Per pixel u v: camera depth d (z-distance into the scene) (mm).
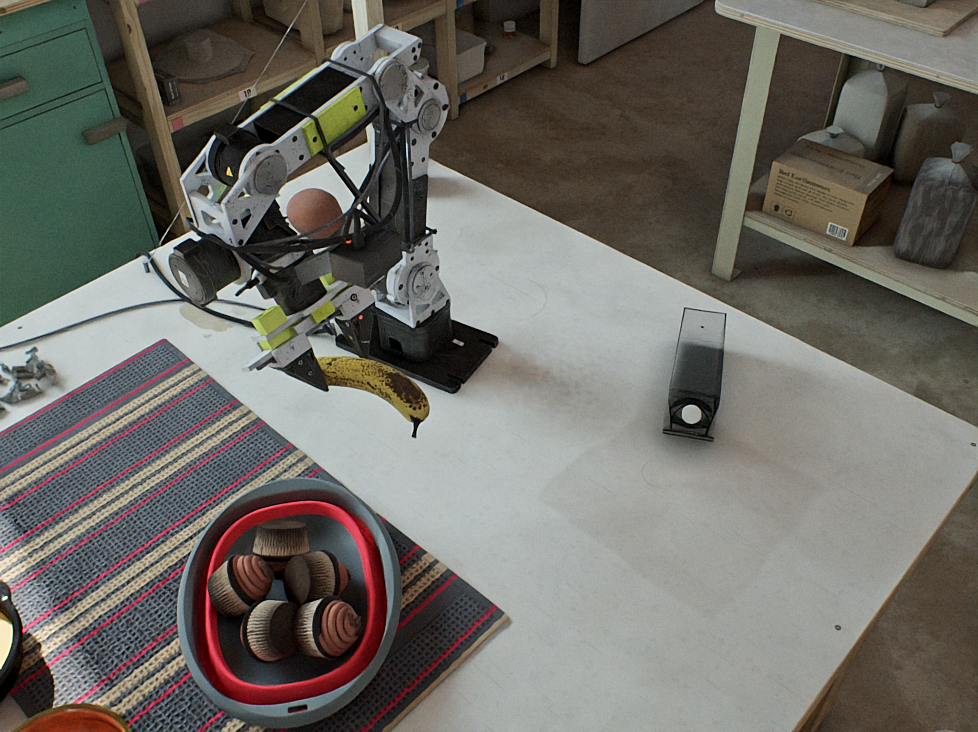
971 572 2004
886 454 1198
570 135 3407
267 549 1031
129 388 1308
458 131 3442
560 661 993
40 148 2316
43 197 2381
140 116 2640
